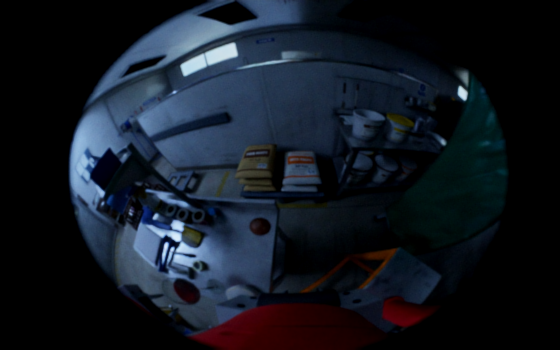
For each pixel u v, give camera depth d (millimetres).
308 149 1533
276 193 1311
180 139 1406
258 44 1788
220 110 1107
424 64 1152
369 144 748
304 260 986
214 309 514
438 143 654
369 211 1250
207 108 1070
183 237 413
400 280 214
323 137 1370
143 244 339
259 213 500
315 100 1017
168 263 311
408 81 627
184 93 869
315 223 1243
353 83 821
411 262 252
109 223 791
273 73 809
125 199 344
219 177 1812
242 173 1103
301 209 1370
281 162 1623
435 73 1183
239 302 52
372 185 1190
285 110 1125
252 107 1099
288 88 932
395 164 1022
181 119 1143
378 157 1105
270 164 1157
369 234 1072
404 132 635
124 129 1310
